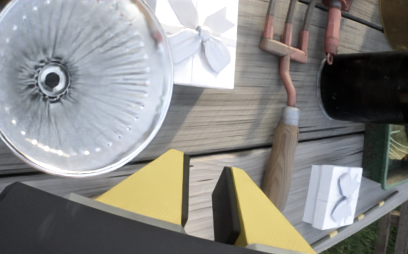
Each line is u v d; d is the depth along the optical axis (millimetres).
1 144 244
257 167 410
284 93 430
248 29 388
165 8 280
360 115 434
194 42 289
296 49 420
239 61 383
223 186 88
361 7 544
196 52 301
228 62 315
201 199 364
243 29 383
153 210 65
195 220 362
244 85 389
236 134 387
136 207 64
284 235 72
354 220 535
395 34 584
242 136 392
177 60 284
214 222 86
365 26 554
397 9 557
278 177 392
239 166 393
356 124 547
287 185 394
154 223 59
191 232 360
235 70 380
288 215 454
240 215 75
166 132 334
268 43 390
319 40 470
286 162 391
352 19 539
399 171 638
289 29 410
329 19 449
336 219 450
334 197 451
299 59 426
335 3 450
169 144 337
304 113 457
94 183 294
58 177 275
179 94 340
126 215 58
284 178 392
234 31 325
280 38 420
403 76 363
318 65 471
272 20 390
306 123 461
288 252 63
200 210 365
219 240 77
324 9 488
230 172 92
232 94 380
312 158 476
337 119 484
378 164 537
